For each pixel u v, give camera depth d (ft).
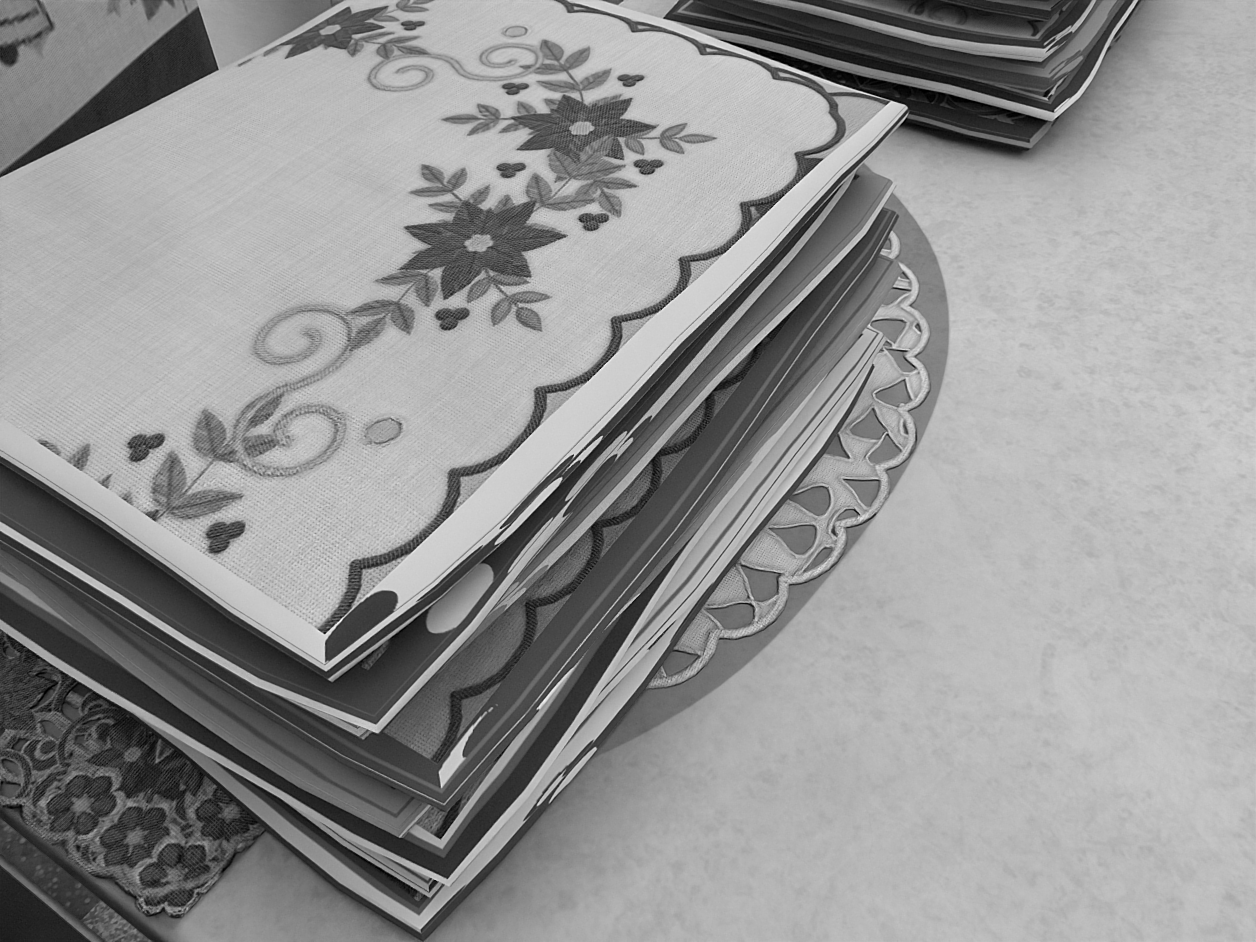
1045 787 1.315
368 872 1.233
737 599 1.512
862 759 1.348
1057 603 1.491
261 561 0.976
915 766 1.339
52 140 2.143
